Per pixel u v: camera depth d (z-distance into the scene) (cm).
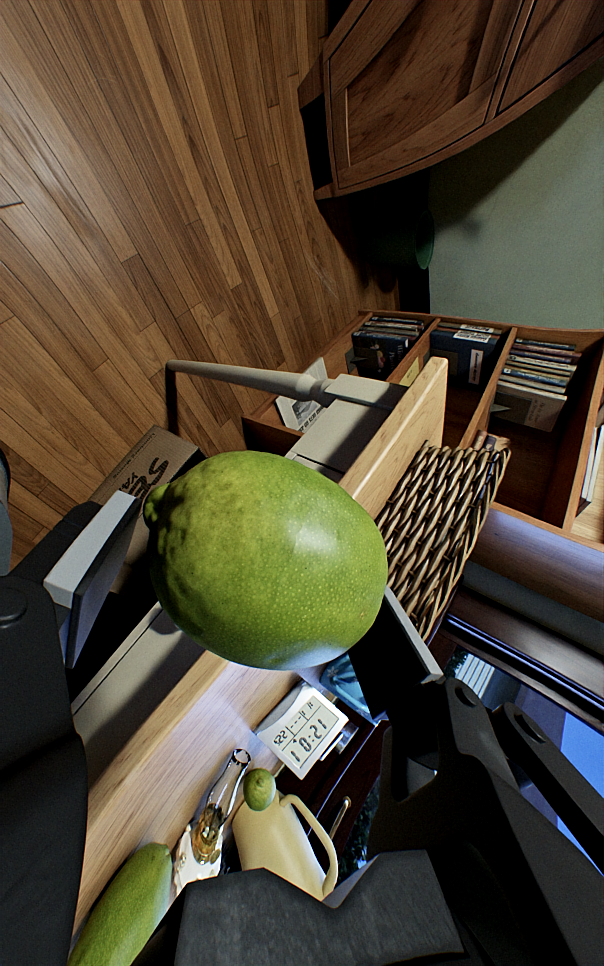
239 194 73.1
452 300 145.6
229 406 104.4
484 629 68.1
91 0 47.1
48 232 48.8
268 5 64.1
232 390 102.7
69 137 47.4
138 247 61.6
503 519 58.7
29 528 66.7
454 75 58.8
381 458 28.8
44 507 68.5
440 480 32.2
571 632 61.4
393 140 68.6
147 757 18.1
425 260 121.0
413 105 63.4
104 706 25.4
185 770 23.4
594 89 83.5
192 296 78.1
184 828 29.2
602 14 50.4
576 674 55.4
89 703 26.0
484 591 75.6
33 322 52.5
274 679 30.2
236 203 73.7
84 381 66.1
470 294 136.3
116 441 78.7
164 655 27.5
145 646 28.7
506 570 70.9
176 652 27.3
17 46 43.3
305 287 108.0
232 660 6.2
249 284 90.0
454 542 27.1
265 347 105.9
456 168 103.0
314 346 125.2
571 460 63.5
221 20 58.5
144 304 69.3
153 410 83.8
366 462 28.9
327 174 91.6
